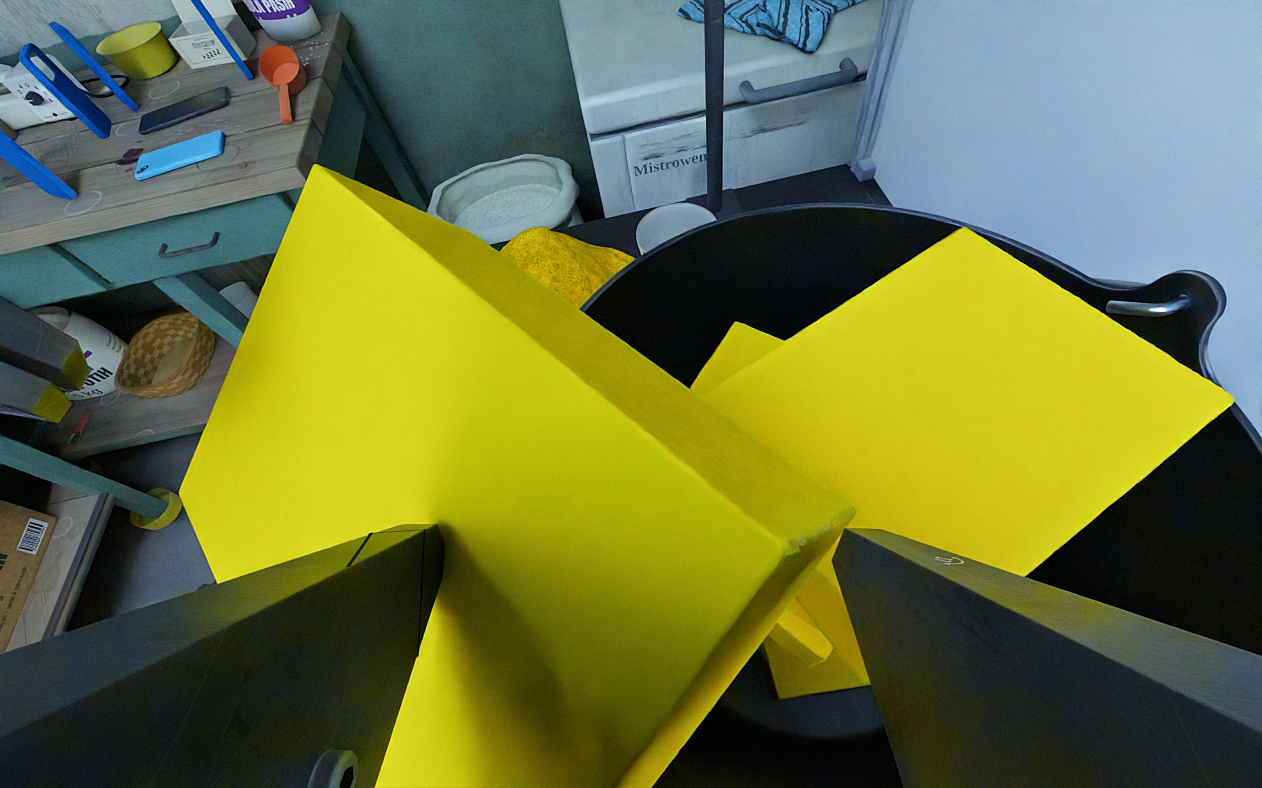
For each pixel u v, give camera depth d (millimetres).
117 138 1022
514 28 1310
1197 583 239
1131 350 193
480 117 1475
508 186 1454
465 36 1307
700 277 358
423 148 1520
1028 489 174
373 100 1343
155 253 1009
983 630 57
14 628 1218
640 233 532
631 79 895
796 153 1031
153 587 1445
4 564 1228
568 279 590
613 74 911
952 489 177
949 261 225
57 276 1014
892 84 583
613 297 326
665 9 1008
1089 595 294
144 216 918
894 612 77
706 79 523
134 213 911
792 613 262
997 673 55
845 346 210
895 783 288
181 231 981
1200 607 234
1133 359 192
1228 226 298
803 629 260
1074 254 401
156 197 896
